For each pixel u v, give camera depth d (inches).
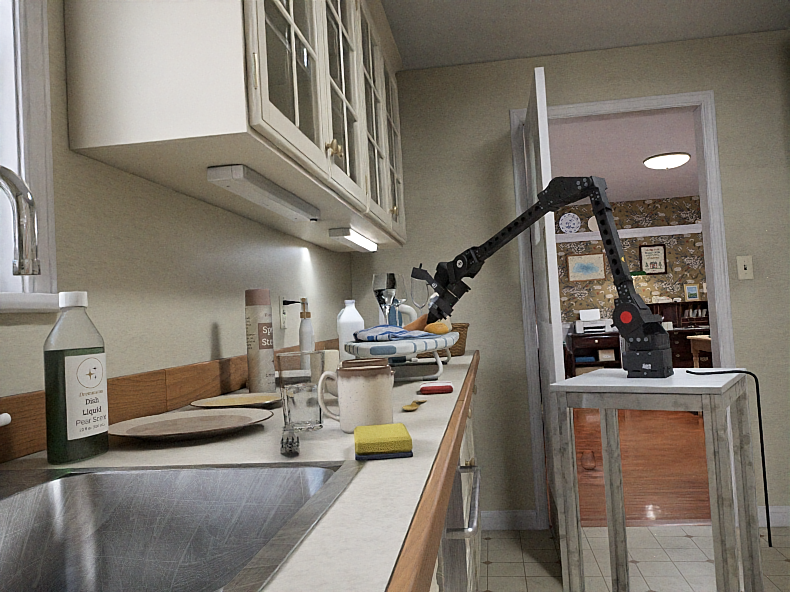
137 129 44.13
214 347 66.40
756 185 124.86
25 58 40.66
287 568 18.16
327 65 64.21
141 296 53.08
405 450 31.56
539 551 116.28
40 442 39.04
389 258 134.19
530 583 102.92
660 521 127.84
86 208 46.47
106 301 48.18
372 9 97.40
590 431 224.63
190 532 31.02
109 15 44.69
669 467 169.76
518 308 130.26
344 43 80.21
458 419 42.06
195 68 43.70
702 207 129.38
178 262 59.82
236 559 30.59
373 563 18.16
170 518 31.22
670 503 139.49
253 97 43.52
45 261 40.95
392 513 22.69
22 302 37.65
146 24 44.29
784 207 124.04
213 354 66.06
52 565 30.11
